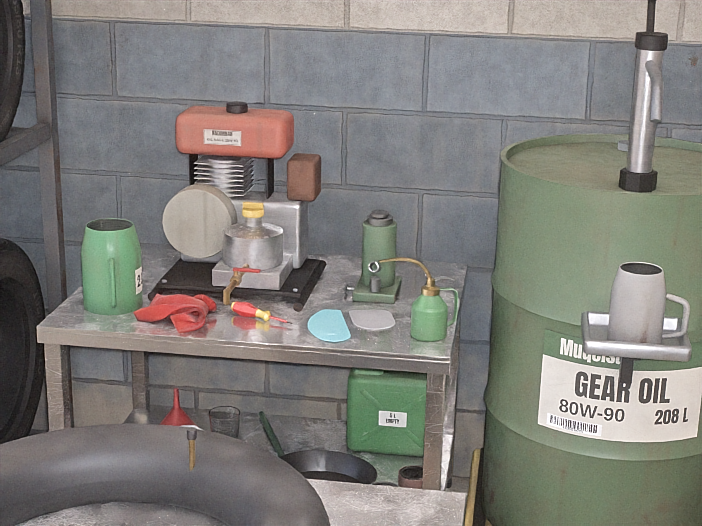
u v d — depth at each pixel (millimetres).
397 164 3136
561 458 2675
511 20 2985
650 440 2614
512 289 2691
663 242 2478
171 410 3223
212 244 2932
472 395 3300
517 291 2673
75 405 3486
